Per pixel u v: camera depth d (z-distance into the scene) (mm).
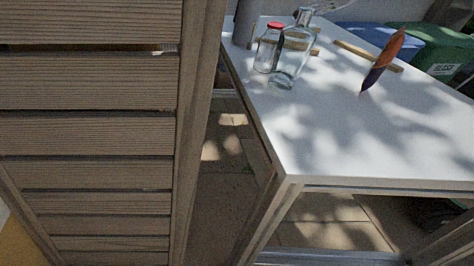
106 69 316
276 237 896
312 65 711
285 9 1685
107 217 565
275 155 434
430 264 604
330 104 550
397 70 667
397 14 1701
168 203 522
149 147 410
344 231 910
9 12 271
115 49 365
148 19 275
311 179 398
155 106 354
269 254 683
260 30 967
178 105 351
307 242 878
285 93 588
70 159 438
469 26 1542
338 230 913
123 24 279
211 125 1414
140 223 580
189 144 402
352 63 721
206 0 260
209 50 296
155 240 638
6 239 538
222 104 1586
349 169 399
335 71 680
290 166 405
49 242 646
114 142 403
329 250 683
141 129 384
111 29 282
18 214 552
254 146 1273
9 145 409
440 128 481
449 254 564
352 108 537
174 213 545
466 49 1303
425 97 571
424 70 1387
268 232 542
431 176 387
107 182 475
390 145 443
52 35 287
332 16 1713
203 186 1074
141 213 550
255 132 554
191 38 286
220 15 269
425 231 908
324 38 891
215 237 894
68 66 314
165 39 290
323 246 867
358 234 901
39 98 346
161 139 398
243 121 1436
